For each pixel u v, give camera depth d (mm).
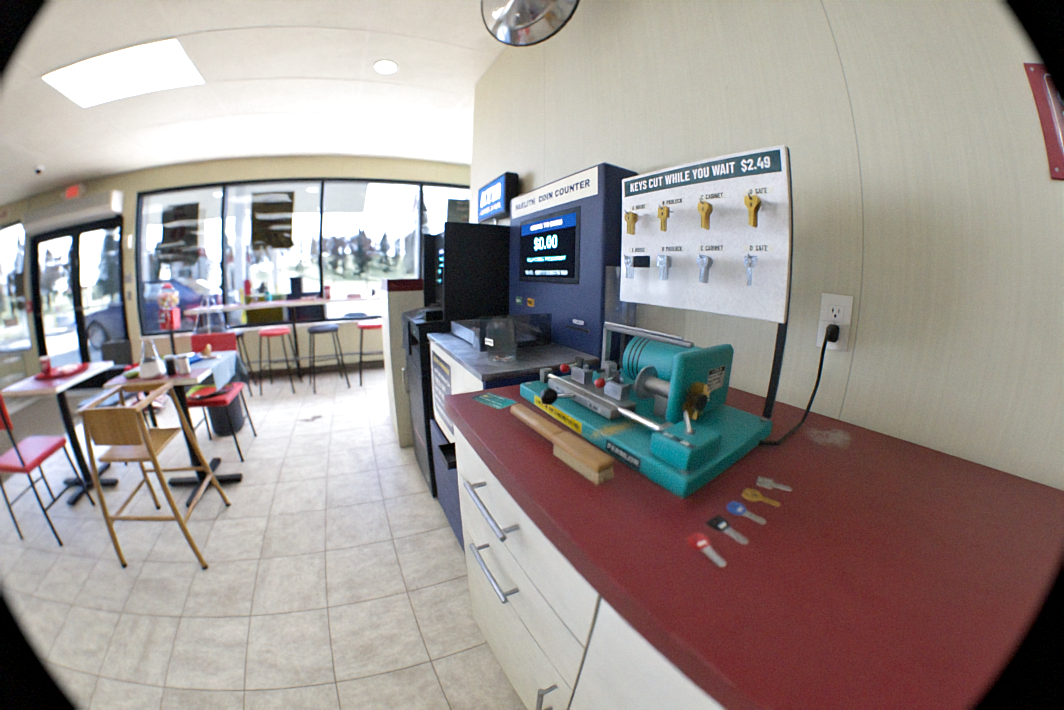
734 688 119
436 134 3037
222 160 2583
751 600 188
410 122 2696
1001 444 177
